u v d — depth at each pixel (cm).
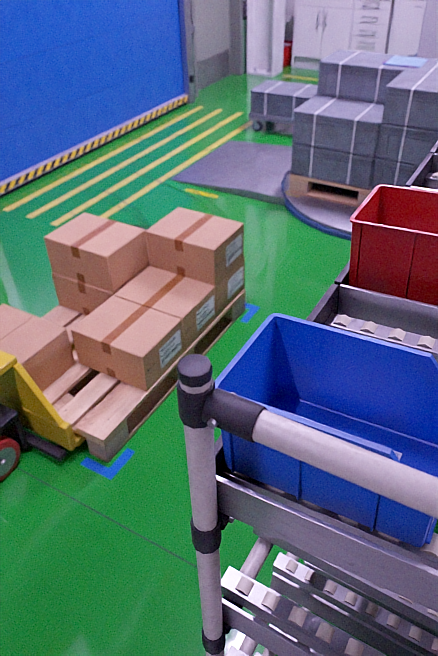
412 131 343.8
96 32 468.2
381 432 65.5
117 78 505.6
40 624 177.4
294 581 111.7
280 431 44.7
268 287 324.5
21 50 409.8
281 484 59.4
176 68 576.6
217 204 411.6
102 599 183.2
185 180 443.7
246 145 499.8
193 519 60.2
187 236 263.5
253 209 404.0
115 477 221.2
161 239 266.4
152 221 392.5
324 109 374.8
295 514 54.7
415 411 62.2
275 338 66.8
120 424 225.8
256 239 369.3
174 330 243.2
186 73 586.3
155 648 171.0
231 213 399.7
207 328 272.1
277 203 409.7
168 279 271.0
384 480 41.2
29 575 190.2
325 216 380.6
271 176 435.5
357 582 82.7
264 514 57.6
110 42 484.8
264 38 679.4
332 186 418.5
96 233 267.6
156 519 206.0
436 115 331.8
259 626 73.9
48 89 441.1
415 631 102.8
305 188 402.4
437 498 39.7
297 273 335.6
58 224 391.7
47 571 191.2
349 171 378.1
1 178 426.3
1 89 404.0
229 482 58.2
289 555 117.3
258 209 403.8
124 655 169.7
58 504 212.0
